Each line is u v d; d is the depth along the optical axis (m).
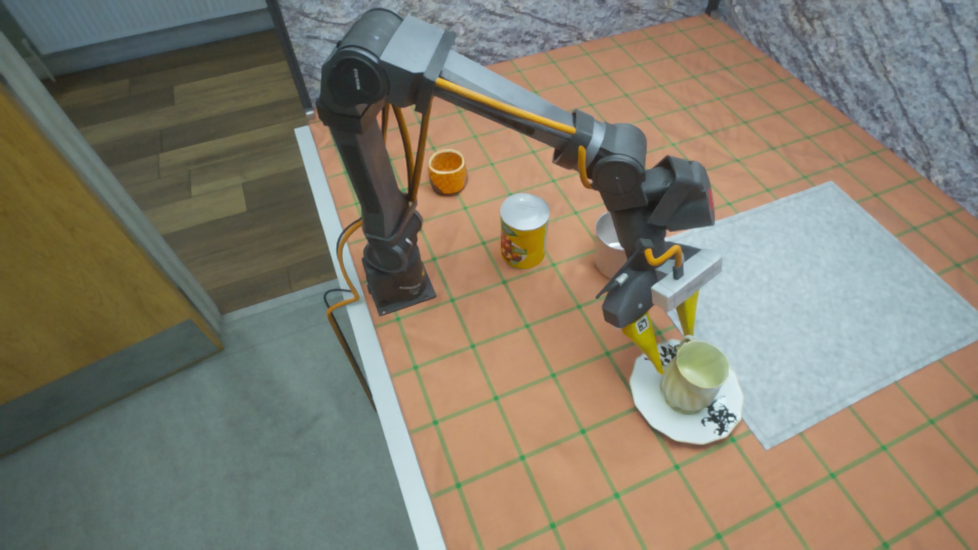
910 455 0.680
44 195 1.124
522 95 0.520
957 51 0.874
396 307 0.819
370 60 0.475
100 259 1.298
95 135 2.458
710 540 0.623
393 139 1.065
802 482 0.662
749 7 1.244
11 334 1.301
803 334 0.785
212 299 1.896
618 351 0.775
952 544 0.616
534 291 0.840
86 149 1.226
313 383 1.698
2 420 1.460
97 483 1.512
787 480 0.664
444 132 1.077
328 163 1.024
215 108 2.571
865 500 0.648
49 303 1.302
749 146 1.046
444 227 0.922
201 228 2.101
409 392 0.739
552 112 0.526
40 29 2.511
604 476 0.669
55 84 2.713
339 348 1.774
